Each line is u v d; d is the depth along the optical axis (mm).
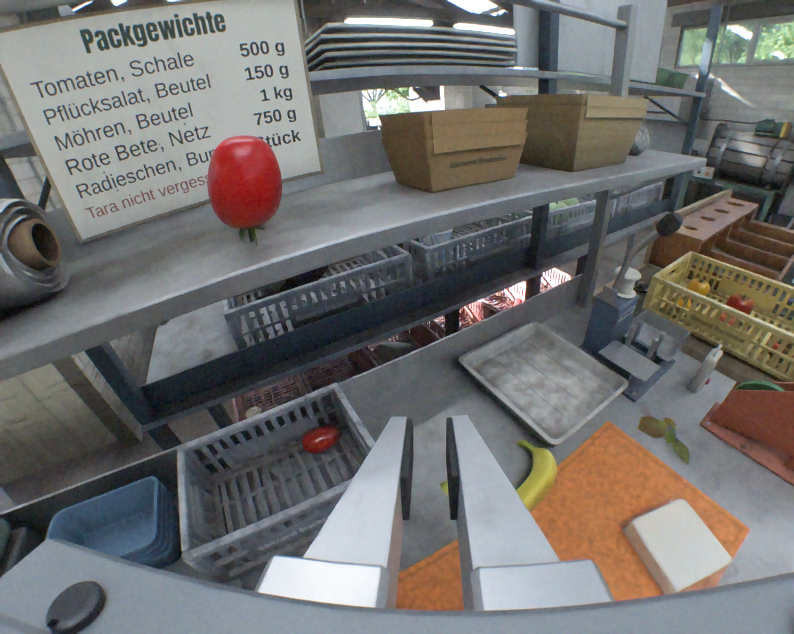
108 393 1476
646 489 433
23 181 1188
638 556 357
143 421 506
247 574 399
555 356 731
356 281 690
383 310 697
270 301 611
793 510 351
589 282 836
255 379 597
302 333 628
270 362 621
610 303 629
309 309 667
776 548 320
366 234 245
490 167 337
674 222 459
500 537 57
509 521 61
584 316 848
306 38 2615
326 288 665
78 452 1530
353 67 451
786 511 353
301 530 414
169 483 509
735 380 606
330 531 62
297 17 304
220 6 266
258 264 217
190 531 357
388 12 3477
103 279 239
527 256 847
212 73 294
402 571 394
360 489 76
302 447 582
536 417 596
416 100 8283
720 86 2866
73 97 241
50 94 230
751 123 2699
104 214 301
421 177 324
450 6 4744
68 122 248
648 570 338
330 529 62
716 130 2769
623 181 381
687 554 319
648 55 742
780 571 298
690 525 347
